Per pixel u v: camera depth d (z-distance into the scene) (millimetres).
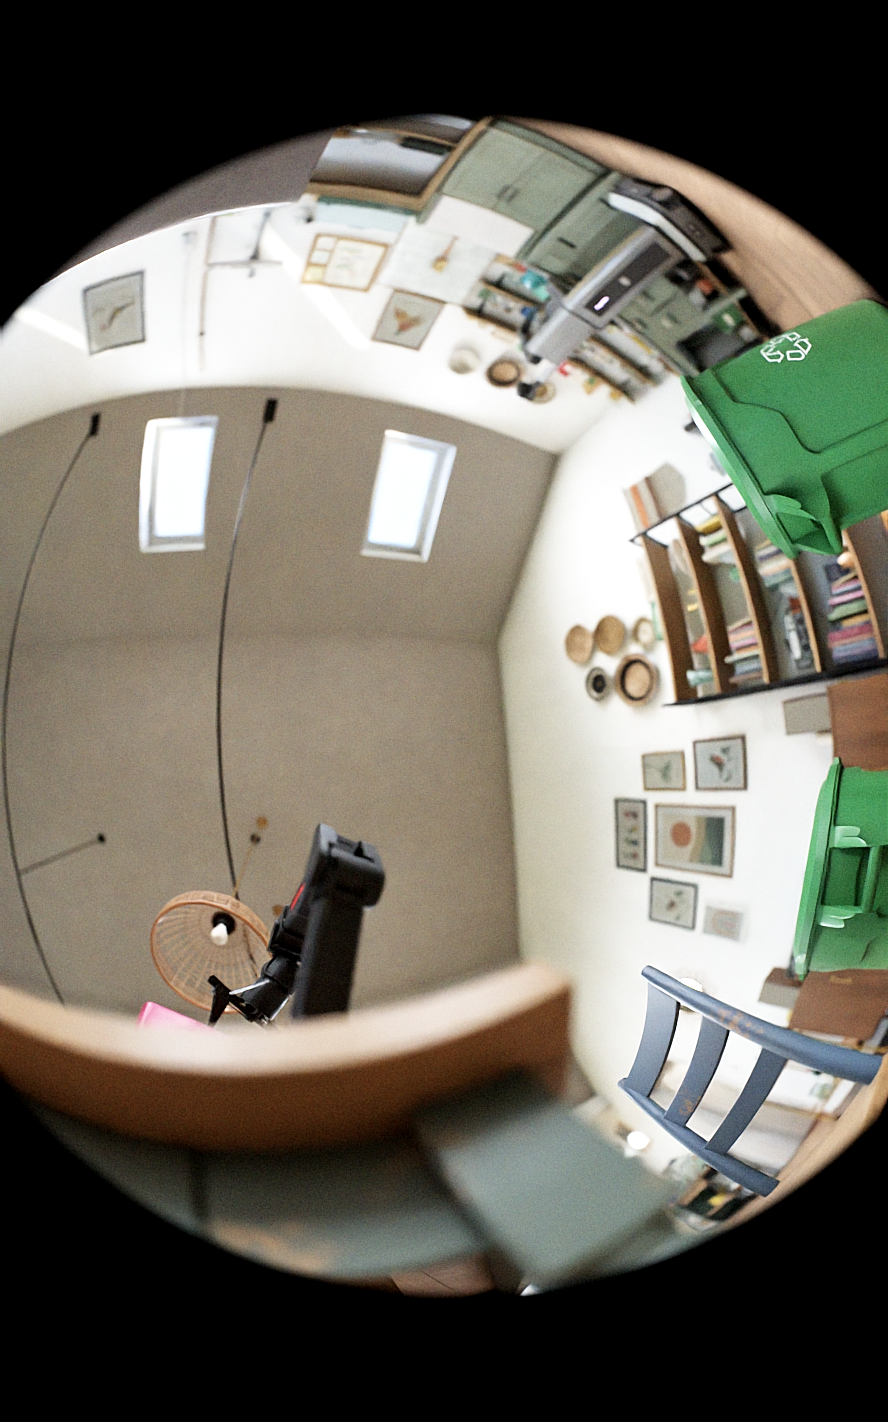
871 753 851
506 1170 63
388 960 3379
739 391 425
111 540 2094
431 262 1107
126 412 1475
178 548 2507
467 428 2824
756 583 1639
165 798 2703
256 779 3150
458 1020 141
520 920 4103
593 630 3116
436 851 3828
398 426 2624
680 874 2240
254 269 838
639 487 2435
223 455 2195
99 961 1898
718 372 469
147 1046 74
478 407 2604
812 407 299
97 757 2398
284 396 2087
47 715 2122
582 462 2988
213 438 2184
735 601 1877
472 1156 74
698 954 1944
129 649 2682
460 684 4245
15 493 1143
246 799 3076
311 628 3547
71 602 2148
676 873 2274
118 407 1397
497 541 3703
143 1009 231
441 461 3131
